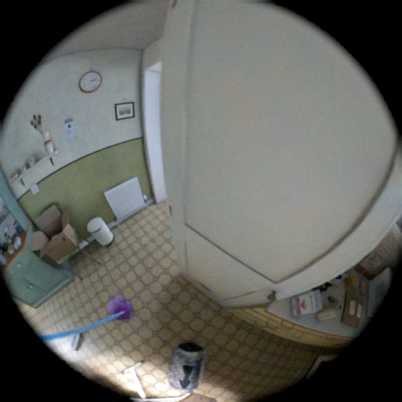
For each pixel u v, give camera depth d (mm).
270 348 460
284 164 159
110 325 584
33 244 364
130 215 1790
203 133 230
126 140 1217
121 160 1296
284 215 197
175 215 481
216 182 274
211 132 217
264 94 121
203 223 391
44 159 451
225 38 80
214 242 405
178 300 977
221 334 695
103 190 1260
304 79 68
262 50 71
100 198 1264
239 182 234
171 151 310
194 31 85
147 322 736
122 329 597
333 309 153
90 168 1007
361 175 67
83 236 1189
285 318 275
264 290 339
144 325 702
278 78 92
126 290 959
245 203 248
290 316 275
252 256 310
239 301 557
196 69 152
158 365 350
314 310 188
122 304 775
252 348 516
